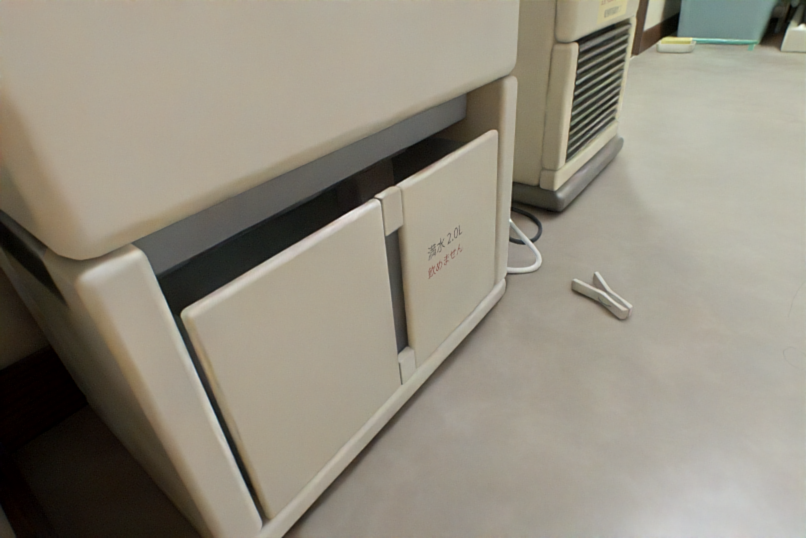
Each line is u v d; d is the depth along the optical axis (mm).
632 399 339
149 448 215
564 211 589
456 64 261
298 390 232
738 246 497
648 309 421
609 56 642
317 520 280
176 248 191
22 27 111
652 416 325
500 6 281
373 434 304
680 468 292
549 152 545
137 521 286
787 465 288
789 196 583
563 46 483
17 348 325
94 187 133
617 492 282
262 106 170
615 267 479
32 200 126
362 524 276
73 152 127
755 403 328
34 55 114
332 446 270
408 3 216
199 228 197
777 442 302
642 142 776
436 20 236
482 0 264
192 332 176
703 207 574
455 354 390
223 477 206
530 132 549
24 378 327
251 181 176
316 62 183
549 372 366
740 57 1274
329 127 199
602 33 593
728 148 729
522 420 330
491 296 402
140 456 266
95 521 288
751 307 414
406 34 221
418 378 333
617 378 356
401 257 281
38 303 232
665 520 266
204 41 146
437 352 348
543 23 484
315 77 185
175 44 140
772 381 343
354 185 373
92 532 282
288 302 210
